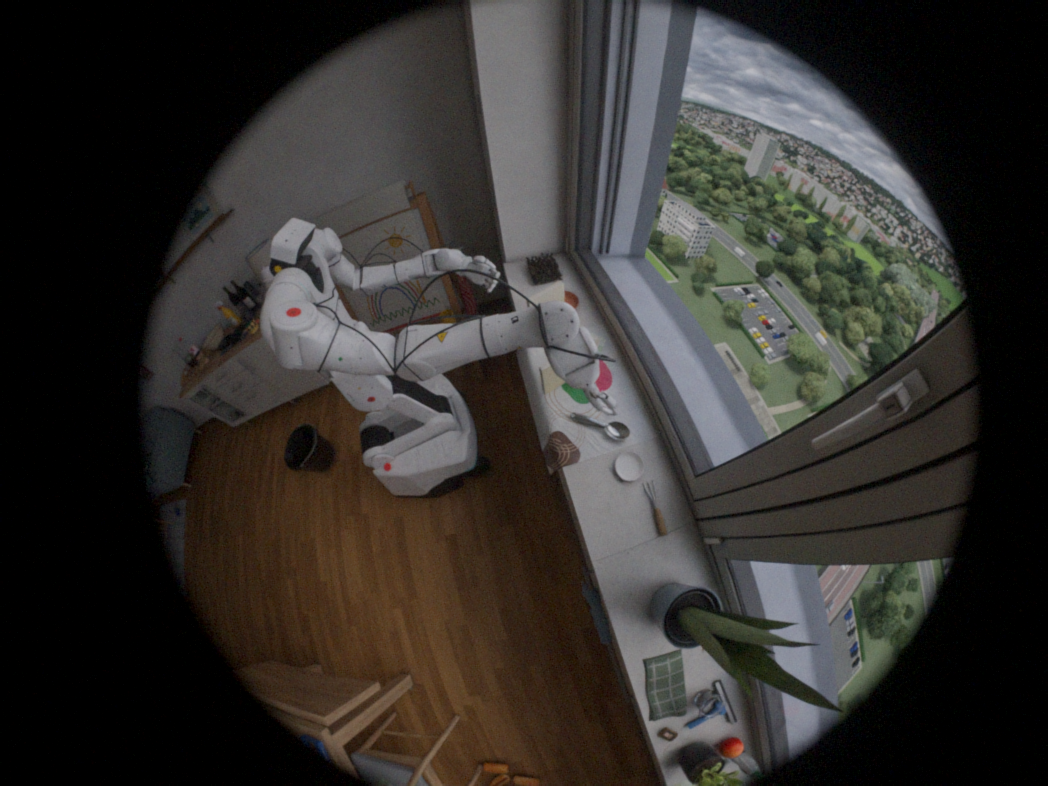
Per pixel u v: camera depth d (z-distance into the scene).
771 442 0.383
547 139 0.721
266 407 1.418
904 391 0.127
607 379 0.901
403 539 1.252
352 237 0.817
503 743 0.714
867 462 0.196
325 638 0.896
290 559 1.098
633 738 0.723
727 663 0.222
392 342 0.481
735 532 0.505
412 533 1.271
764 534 0.409
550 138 0.719
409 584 1.139
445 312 1.233
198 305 0.740
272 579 1.000
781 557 0.361
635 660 0.512
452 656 0.969
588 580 0.725
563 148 0.768
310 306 0.333
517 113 0.601
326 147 0.624
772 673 0.190
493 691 0.885
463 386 1.692
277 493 1.297
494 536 1.285
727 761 0.274
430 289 1.150
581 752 0.690
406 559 1.202
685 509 0.704
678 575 0.619
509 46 0.362
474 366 1.596
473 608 1.106
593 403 0.619
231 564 0.955
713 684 0.446
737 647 0.287
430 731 0.707
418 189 1.066
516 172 0.822
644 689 0.465
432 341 0.457
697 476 0.658
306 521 1.236
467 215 1.322
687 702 0.428
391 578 1.144
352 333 0.398
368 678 0.825
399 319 1.206
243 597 0.860
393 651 0.941
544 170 0.842
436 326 0.473
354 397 0.701
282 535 1.164
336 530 1.236
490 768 0.587
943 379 0.089
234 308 0.977
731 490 0.549
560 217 1.069
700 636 0.338
